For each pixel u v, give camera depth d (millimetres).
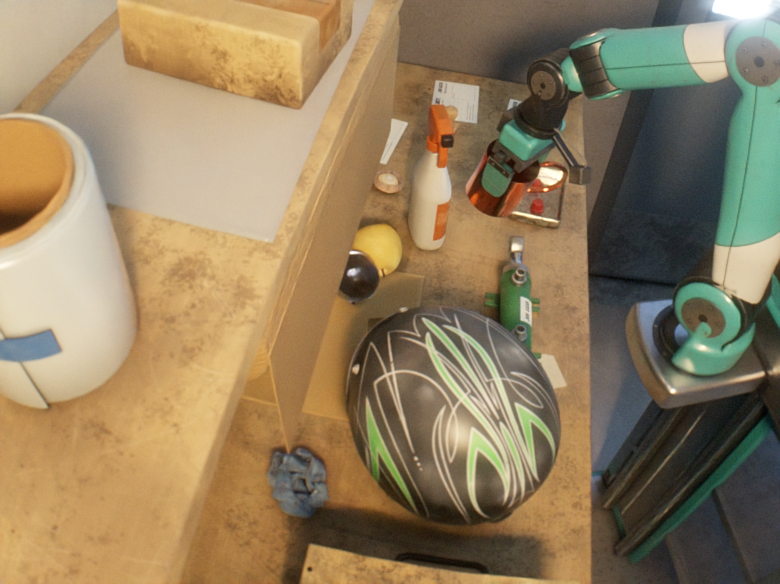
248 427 798
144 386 250
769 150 706
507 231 1238
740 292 777
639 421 1369
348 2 502
